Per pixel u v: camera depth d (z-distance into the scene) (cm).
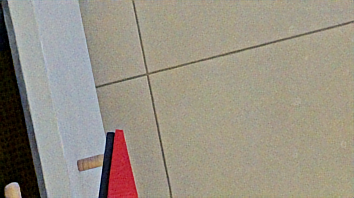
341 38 117.9
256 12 117.7
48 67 51.9
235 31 117.7
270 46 117.9
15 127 73.2
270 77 118.1
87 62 76.2
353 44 118.0
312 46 117.9
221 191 118.7
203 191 118.7
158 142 118.4
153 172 118.5
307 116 118.4
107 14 117.5
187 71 117.9
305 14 117.7
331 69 118.1
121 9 117.5
